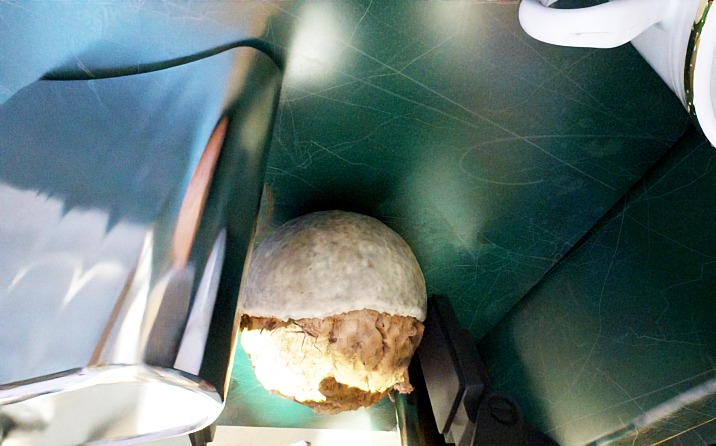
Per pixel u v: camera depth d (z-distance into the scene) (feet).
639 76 0.478
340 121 0.493
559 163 0.562
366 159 0.535
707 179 0.513
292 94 0.465
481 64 0.455
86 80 0.420
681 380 0.499
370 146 0.521
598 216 0.642
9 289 0.204
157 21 0.402
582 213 0.635
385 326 0.422
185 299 0.182
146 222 0.215
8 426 0.179
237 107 0.316
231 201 0.242
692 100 0.241
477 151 0.538
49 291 0.195
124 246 0.205
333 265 0.419
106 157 0.293
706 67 0.222
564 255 0.721
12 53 0.414
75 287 0.192
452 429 0.418
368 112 0.487
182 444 0.319
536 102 0.493
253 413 1.095
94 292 0.185
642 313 0.563
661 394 0.519
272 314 0.413
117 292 0.179
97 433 0.191
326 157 0.529
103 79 0.420
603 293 0.629
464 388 0.393
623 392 0.568
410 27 0.422
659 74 0.298
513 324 0.818
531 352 0.755
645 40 0.288
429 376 0.479
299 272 0.418
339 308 0.400
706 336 0.482
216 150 0.267
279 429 1.355
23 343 0.173
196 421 0.189
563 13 0.244
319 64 0.443
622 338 0.585
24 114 0.365
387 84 0.464
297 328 0.406
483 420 0.363
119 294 0.178
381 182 0.564
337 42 0.428
